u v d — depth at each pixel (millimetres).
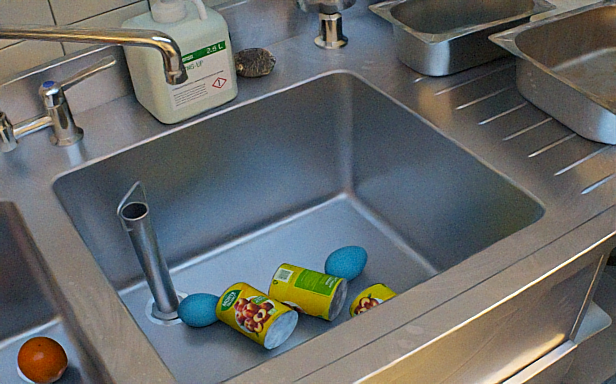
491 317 787
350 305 1100
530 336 968
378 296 1082
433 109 1073
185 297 1136
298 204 1323
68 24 1041
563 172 948
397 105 1093
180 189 1150
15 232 1020
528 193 922
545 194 917
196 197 1179
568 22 1099
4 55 1011
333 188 1348
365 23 1291
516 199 946
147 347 768
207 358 1101
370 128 1194
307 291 1108
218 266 1249
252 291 1113
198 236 1235
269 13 1203
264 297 1103
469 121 1046
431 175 1101
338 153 1294
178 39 986
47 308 1146
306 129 1218
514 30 1056
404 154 1140
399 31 1112
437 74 1123
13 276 1068
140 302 1195
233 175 1193
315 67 1182
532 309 904
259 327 1067
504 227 997
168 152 1092
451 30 1229
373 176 1260
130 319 799
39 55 1045
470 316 766
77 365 1096
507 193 957
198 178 1156
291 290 1116
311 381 716
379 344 746
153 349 767
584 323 1569
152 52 978
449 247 1148
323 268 1231
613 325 1570
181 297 1193
